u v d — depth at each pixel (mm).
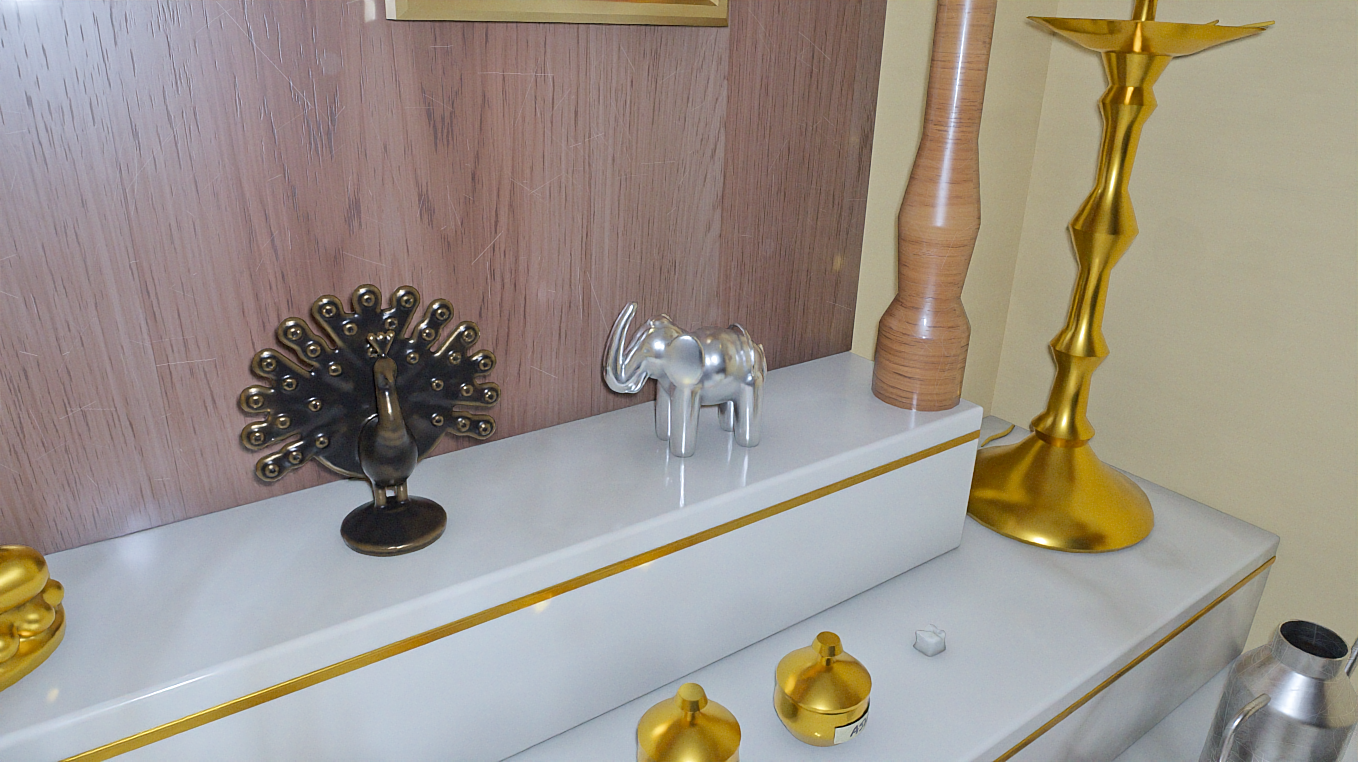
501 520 445
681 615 484
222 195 398
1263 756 536
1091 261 623
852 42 590
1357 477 619
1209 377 691
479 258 483
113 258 380
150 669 335
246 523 434
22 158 349
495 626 411
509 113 466
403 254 457
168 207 387
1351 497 624
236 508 446
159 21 362
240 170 399
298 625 364
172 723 332
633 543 445
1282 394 649
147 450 413
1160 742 615
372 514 422
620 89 500
